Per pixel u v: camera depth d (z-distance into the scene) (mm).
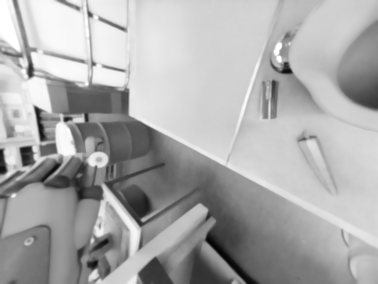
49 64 919
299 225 1264
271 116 367
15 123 3418
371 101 303
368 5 164
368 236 342
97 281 1928
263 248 1472
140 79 739
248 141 448
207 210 1810
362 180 331
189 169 1922
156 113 702
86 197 108
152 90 695
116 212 1435
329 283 1228
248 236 1545
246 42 420
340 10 172
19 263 81
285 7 367
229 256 1724
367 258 548
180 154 1989
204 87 517
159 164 2178
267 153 421
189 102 568
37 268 83
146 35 664
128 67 1104
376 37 281
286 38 329
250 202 1474
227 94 469
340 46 182
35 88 2437
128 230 1306
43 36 861
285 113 385
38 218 88
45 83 2098
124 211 1368
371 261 538
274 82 362
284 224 1327
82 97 2366
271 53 366
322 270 1236
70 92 2268
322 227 1184
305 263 1291
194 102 553
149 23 642
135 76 765
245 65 427
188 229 1599
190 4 513
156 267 1229
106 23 953
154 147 2336
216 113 501
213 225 1755
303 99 362
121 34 1037
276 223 1363
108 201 1530
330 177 341
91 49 940
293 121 377
